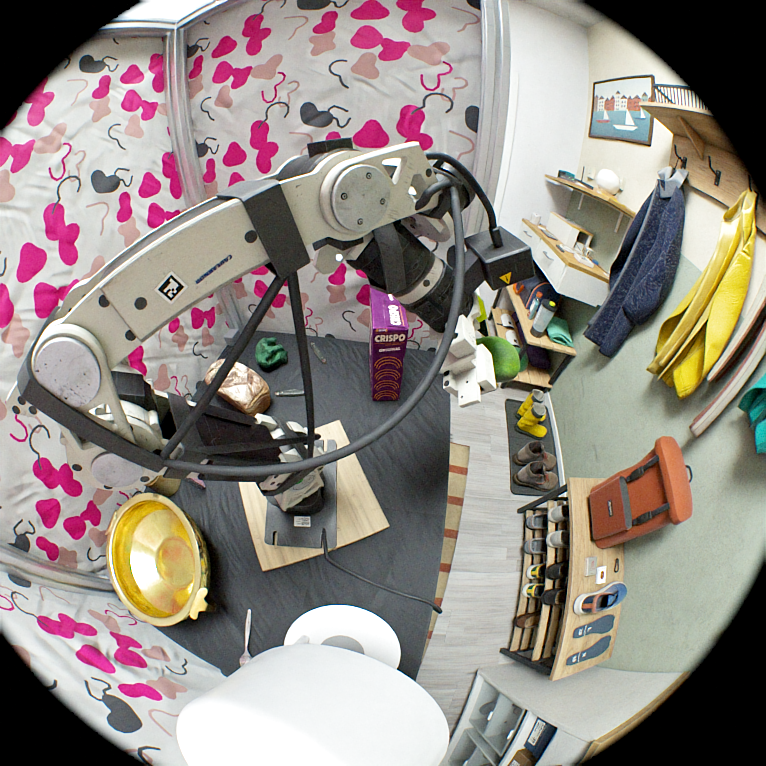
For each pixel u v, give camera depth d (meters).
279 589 0.329
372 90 0.233
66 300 0.080
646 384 0.601
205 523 0.394
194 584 0.251
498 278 0.190
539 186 1.113
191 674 0.145
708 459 0.222
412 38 0.130
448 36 0.111
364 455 0.499
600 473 0.801
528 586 0.726
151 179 0.281
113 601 0.203
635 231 0.478
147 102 0.145
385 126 0.288
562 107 0.571
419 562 0.364
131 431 0.115
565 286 0.918
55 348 0.055
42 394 0.054
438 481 0.460
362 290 0.580
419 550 0.378
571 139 0.731
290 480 0.276
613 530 0.445
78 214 0.165
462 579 0.877
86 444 0.092
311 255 0.528
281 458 0.259
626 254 0.605
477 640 0.661
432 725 0.051
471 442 1.330
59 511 0.180
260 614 0.294
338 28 0.120
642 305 0.557
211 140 0.309
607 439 0.810
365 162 0.105
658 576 0.243
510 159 1.048
